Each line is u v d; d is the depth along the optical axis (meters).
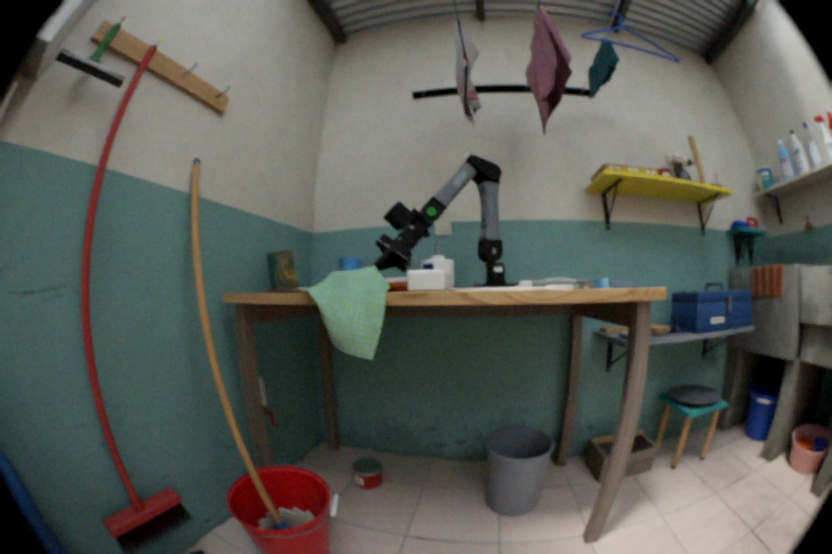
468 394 1.164
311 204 1.315
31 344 0.144
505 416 1.127
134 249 0.458
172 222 0.577
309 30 1.047
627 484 0.731
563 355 1.082
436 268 0.818
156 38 0.315
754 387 0.675
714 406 0.645
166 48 0.370
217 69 0.600
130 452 0.356
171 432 0.511
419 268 1.218
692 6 0.433
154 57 0.338
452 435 1.174
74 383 0.251
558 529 0.614
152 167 0.478
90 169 0.286
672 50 0.872
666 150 0.957
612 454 0.542
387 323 1.245
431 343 1.202
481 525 0.706
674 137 0.939
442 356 1.191
